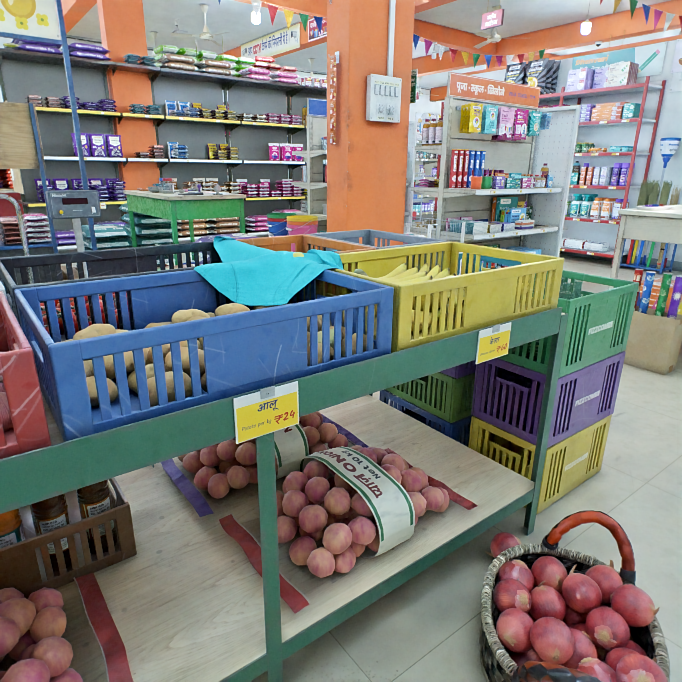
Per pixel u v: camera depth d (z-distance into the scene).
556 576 1.119
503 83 4.195
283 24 8.522
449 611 1.198
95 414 0.701
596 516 1.173
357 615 1.185
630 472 1.761
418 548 1.172
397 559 1.139
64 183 5.802
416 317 0.944
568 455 1.564
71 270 1.221
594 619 1.012
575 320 1.369
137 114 5.764
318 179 5.596
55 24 3.106
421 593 1.249
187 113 6.175
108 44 5.691
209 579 1.078
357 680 1.034
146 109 5.918
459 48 9.007
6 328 0.824
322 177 5.621
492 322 1.095
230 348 0.721
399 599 1.230
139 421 0.654
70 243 5.735
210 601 1.023
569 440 1.539
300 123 7.090
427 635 1.136
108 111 5.627
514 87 4.289
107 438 0.631
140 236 4.581
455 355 1.021
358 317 0.856
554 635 0.926
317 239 1.529
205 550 1.160
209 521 1.255
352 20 2.526
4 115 3.513
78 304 0.904
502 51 9.312
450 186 4.039
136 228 4.505
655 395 2.373
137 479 1.421
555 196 4.602
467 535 1.240
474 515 1.287
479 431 1.655
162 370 0.669
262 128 7.147
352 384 0.866
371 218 2.932
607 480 1.714
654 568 1.335
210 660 0.900
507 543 1.317
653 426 2.083
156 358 0.660
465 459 1.536
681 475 1.747
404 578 1.121
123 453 0.649
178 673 0.877
